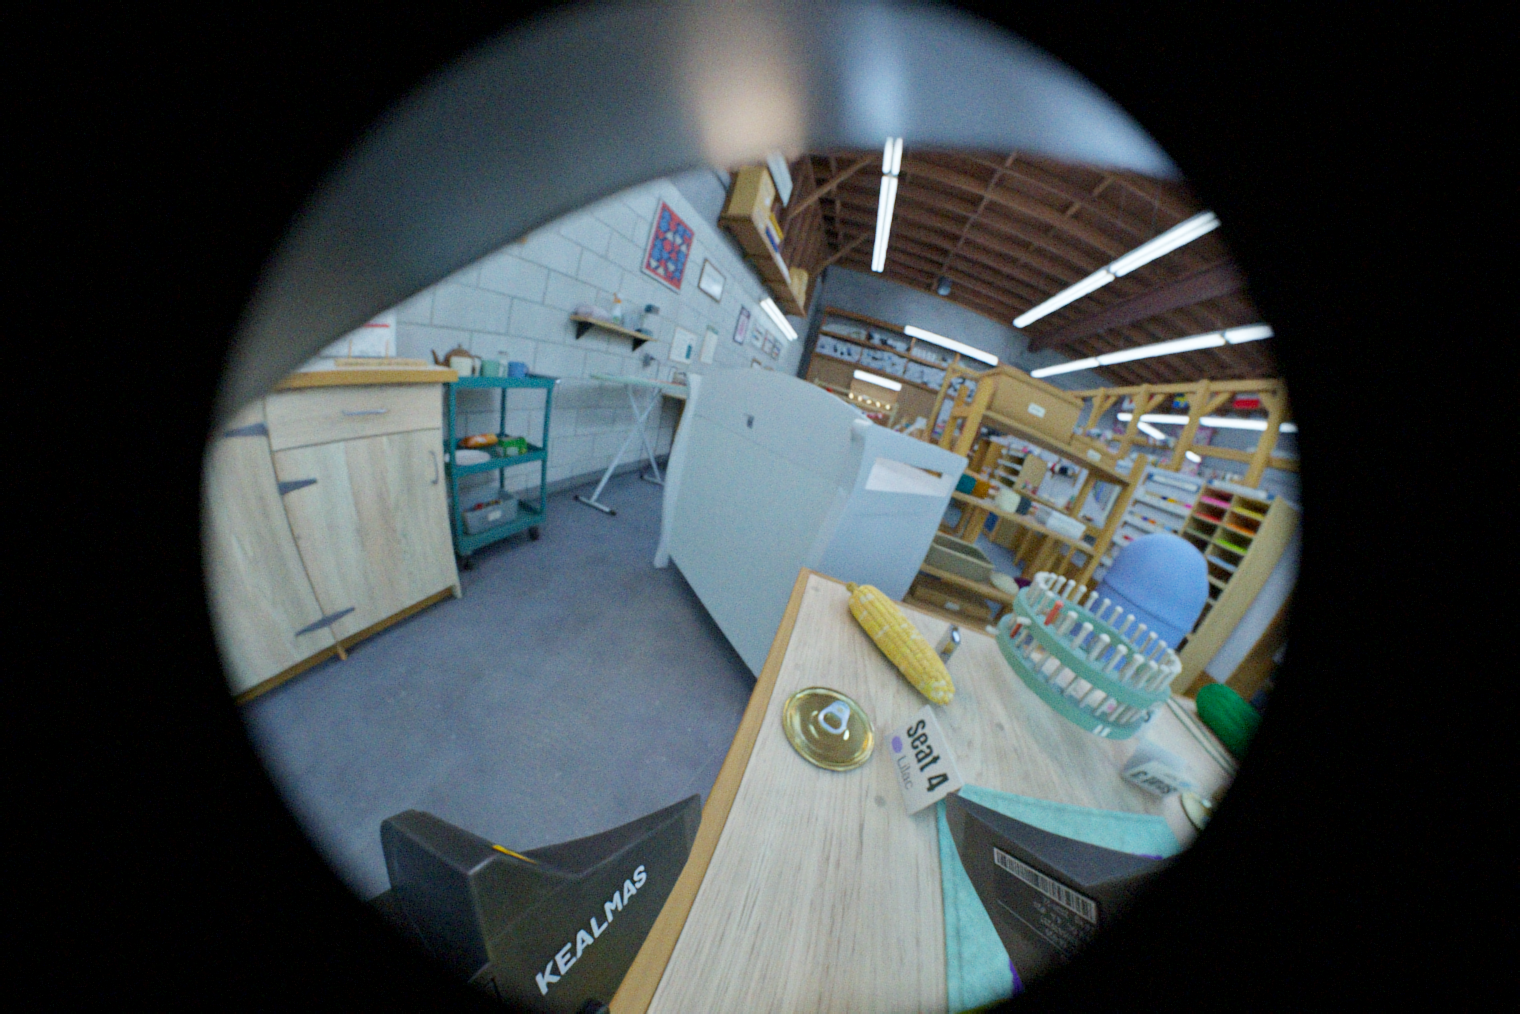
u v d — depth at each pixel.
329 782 0.361
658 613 1.366
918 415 7.682
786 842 0.151
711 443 1.274
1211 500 1.214
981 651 0.387
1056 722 0.273
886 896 0.124
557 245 1.358
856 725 0.246
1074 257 3.252
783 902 0.118
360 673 0.617
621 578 1.512
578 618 1.193
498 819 0.500
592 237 1.527
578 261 1.531
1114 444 6.371
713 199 2.331
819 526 0.825
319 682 0.522
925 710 0.222
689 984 0.076
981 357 6.600
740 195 2.394
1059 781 0.200
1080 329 4.546
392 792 0.429
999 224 3.500
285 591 0.441
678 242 2.216
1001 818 0.053
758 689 0.265
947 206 3.661
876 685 0.298
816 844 0.152
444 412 1.196
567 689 0.899
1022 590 0.350
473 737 0.644
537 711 0.793
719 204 2.442
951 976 0.079
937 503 1.021
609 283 1.827
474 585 1.138
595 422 2.275
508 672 0.868
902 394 7.657
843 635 0.364
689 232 2.271
